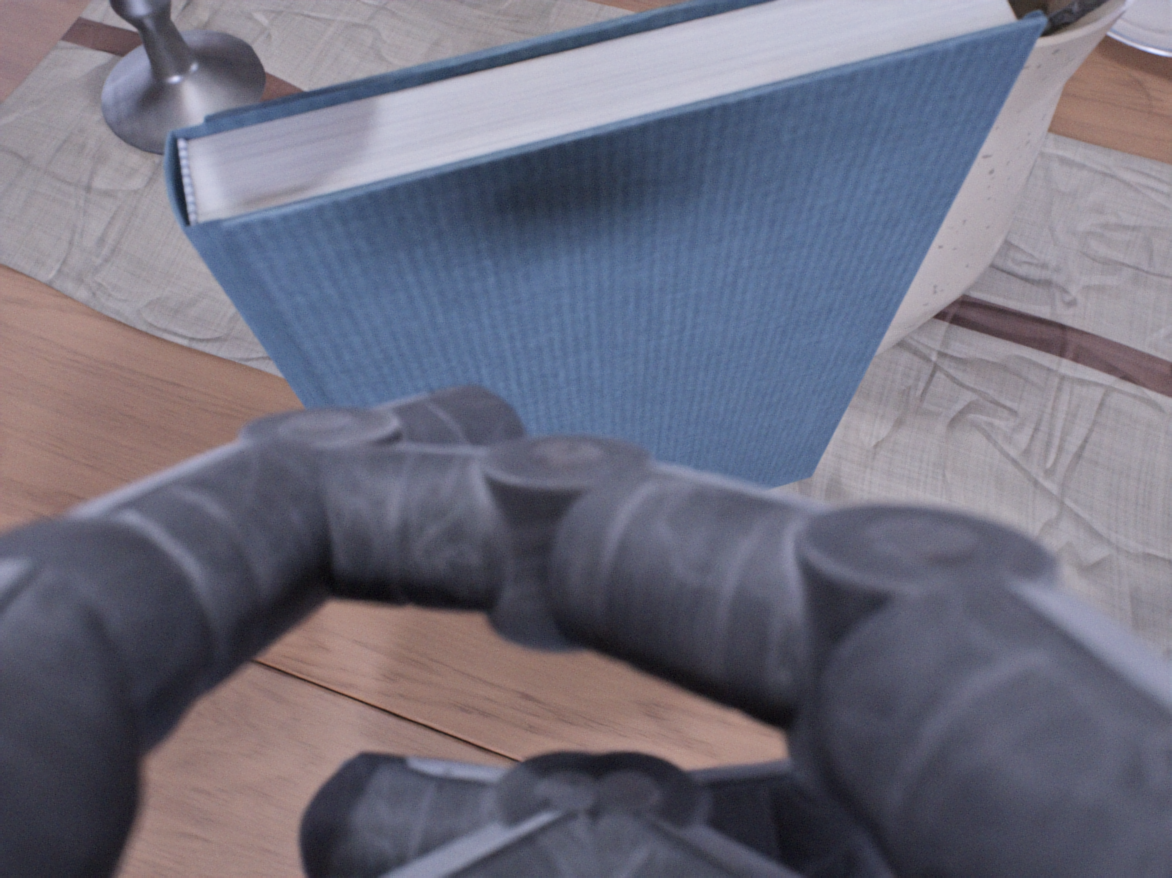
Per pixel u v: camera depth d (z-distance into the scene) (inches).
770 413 13.68
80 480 17.10
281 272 7.67
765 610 2.60
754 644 2.61
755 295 10.40
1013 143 12.97
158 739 2.62
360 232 7.53
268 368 18.09
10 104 20.89
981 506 17.09
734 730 15.38
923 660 2.07
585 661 15.83
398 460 3.44
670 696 15.60
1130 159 20.71
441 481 3.34
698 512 2.88
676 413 12.65
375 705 15.51
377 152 7.46
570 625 3.11
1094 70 21.97
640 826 3.60
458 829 3.72
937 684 2.00
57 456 17.30
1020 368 18.39
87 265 19.06
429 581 3.32
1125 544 16.83
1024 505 17.12
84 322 18.56
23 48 21.74
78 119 20.75
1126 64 22.07
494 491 3.26
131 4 18.36
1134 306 19.06
